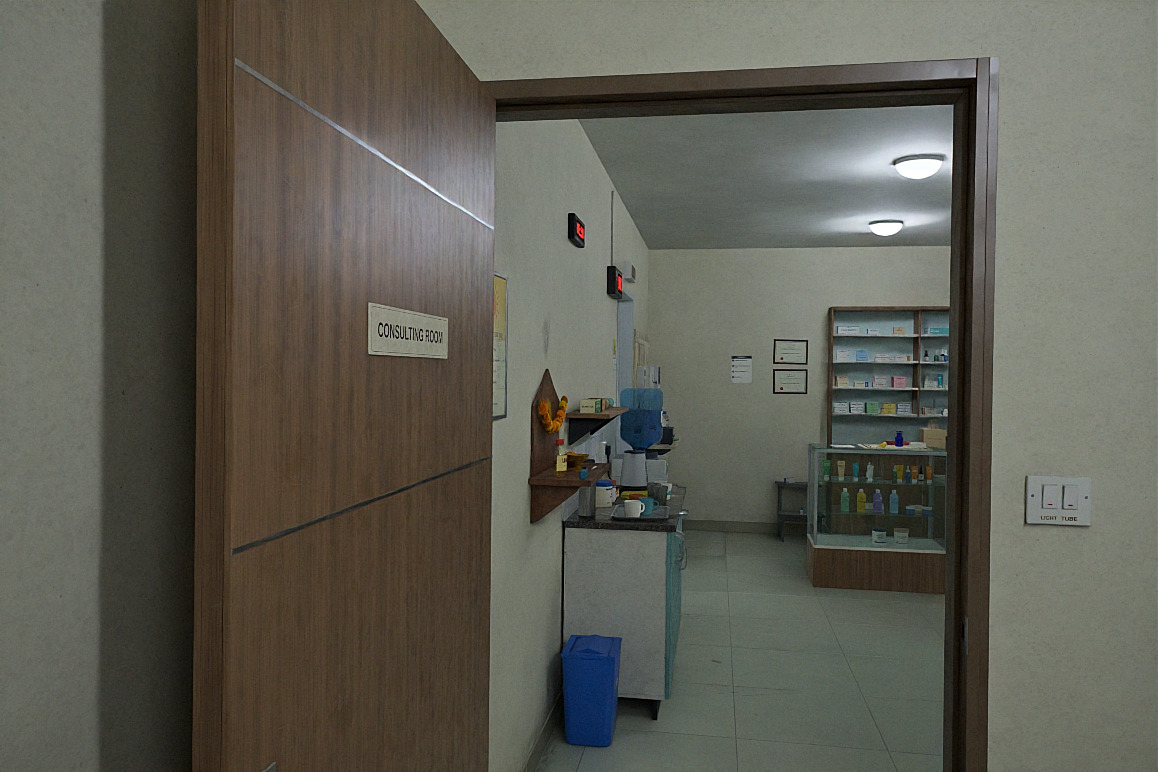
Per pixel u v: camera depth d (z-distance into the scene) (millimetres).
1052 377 1655
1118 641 1640
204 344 848
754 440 8168
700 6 1757
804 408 8090
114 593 968
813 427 8078
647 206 6167
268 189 905
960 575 1724
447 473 1519
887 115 3956
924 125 4108
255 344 883
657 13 1772
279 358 932
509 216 2763
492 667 2629
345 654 1110
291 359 958
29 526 848
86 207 917
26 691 848
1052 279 1653
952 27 1679
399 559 1295
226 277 843
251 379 876
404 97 1290
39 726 865
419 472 1377
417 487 1369
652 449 7155
